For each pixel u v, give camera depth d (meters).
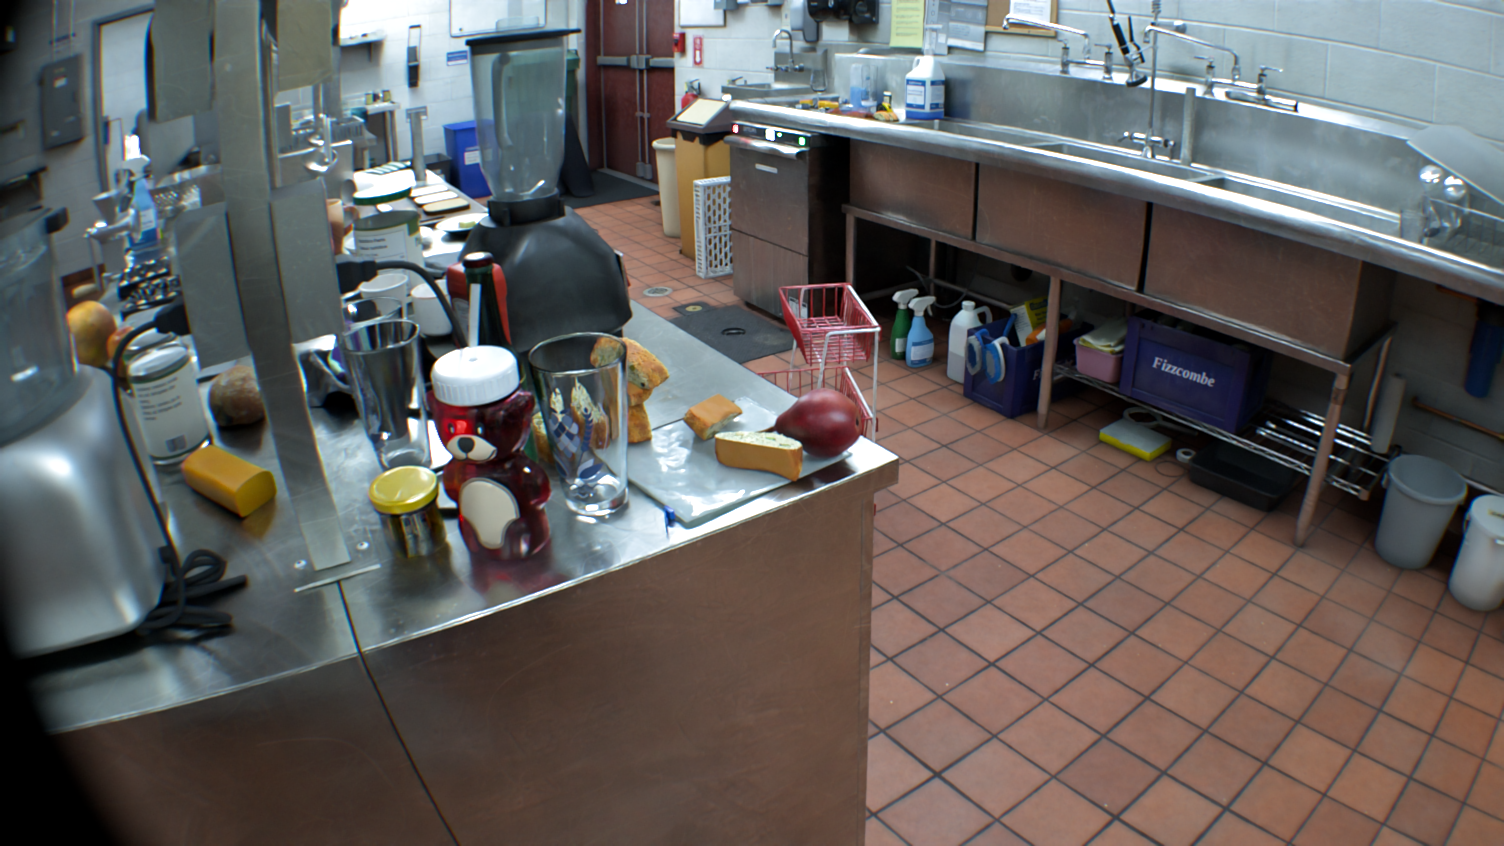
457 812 0.624
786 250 3.576
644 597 0.708
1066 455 2.687
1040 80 3.168
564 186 6.378
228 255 0.481
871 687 1.714
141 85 6.865
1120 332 2.813
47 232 0.402
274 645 0.504
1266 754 1.440
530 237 1.018
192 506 0.657
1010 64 3.383
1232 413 2.337
